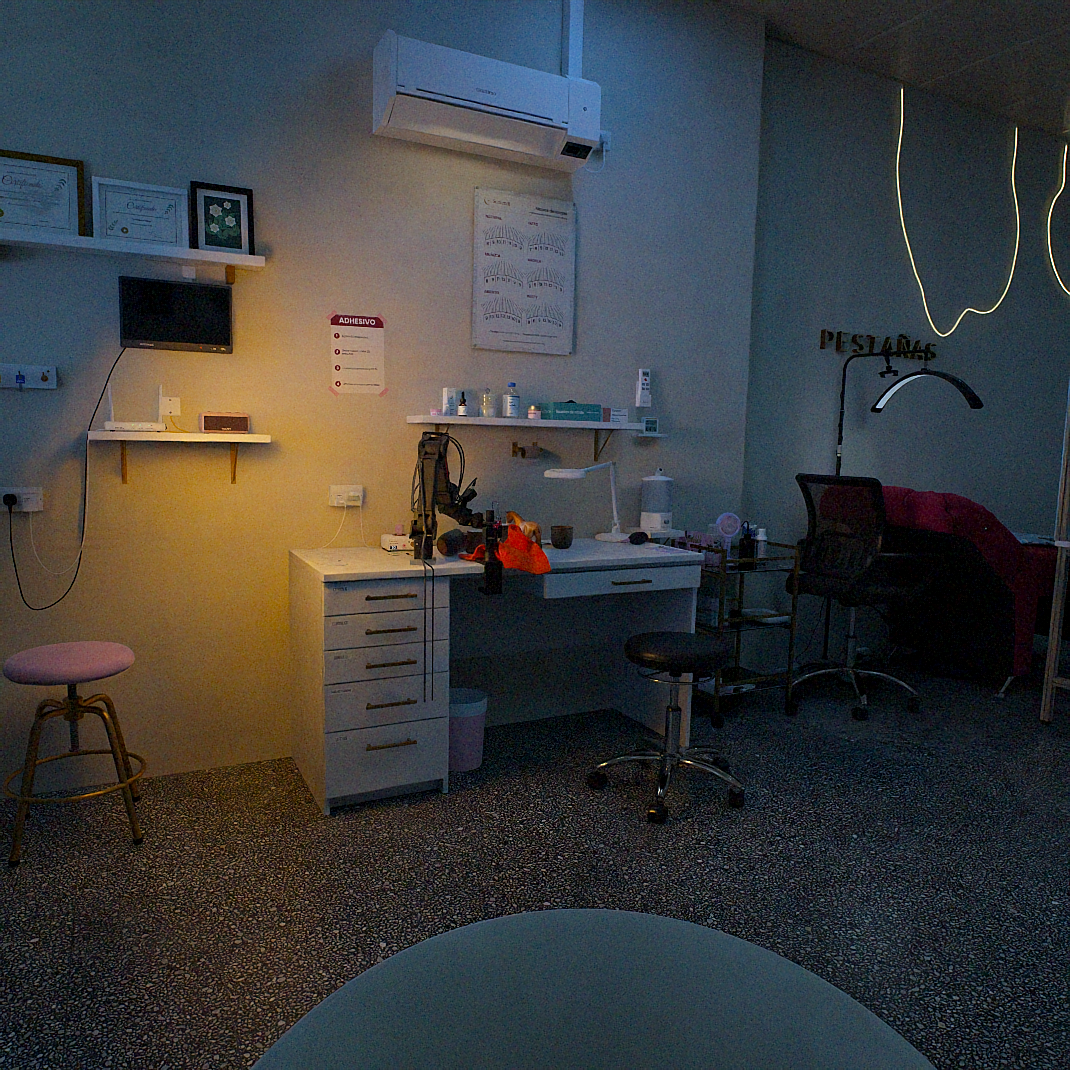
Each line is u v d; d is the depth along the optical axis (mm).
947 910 2049
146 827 2384
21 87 2337
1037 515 5057
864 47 3739
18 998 1641
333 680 2436
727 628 3399
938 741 3249
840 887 2151
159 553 2665
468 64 2731
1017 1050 1564
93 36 2403
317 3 2678
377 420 2945
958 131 4321
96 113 2432
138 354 2566
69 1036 1542
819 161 3902
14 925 1886
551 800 2641
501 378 3148
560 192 3167
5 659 2497
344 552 2819
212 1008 1635
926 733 3339
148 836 2331
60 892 2030
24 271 2398
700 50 3380
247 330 2706
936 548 3796
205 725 2798
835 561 3969
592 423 3152
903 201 4193
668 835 2422
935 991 1737
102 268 2490
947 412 4546
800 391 4021
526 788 2728
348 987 555
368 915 1976
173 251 2498
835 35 3637
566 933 625
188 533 2698
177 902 2005
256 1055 1513
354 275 2845
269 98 2648
